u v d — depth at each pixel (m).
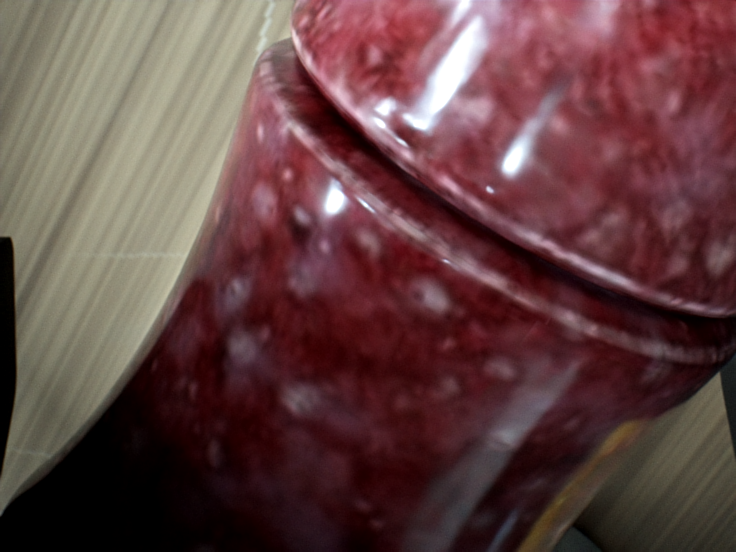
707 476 0.206
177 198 0.183
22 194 0.183
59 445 0.201
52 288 0.189
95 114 0.178
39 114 0.178
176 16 0.172
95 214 0.184
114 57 0.174
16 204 0.183
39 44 0.173
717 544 0.212
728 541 0.211
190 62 0.175
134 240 0.186
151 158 0.181
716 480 0.206
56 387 0.196
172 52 0.174
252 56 0.175
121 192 0.183
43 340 0.193
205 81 0.176
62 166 0.181
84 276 0.188
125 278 0.189
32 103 0.177
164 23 0.172
